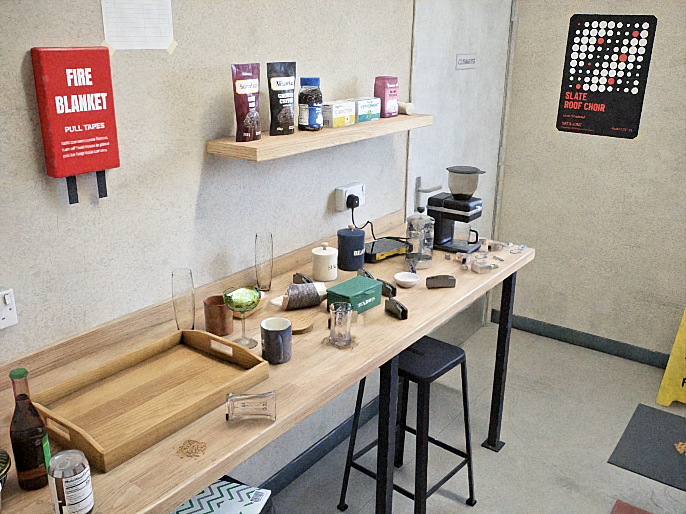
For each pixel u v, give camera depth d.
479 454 2.811
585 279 3.686
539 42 3.504
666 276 3.427
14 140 1.463
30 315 1.578
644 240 3.446
